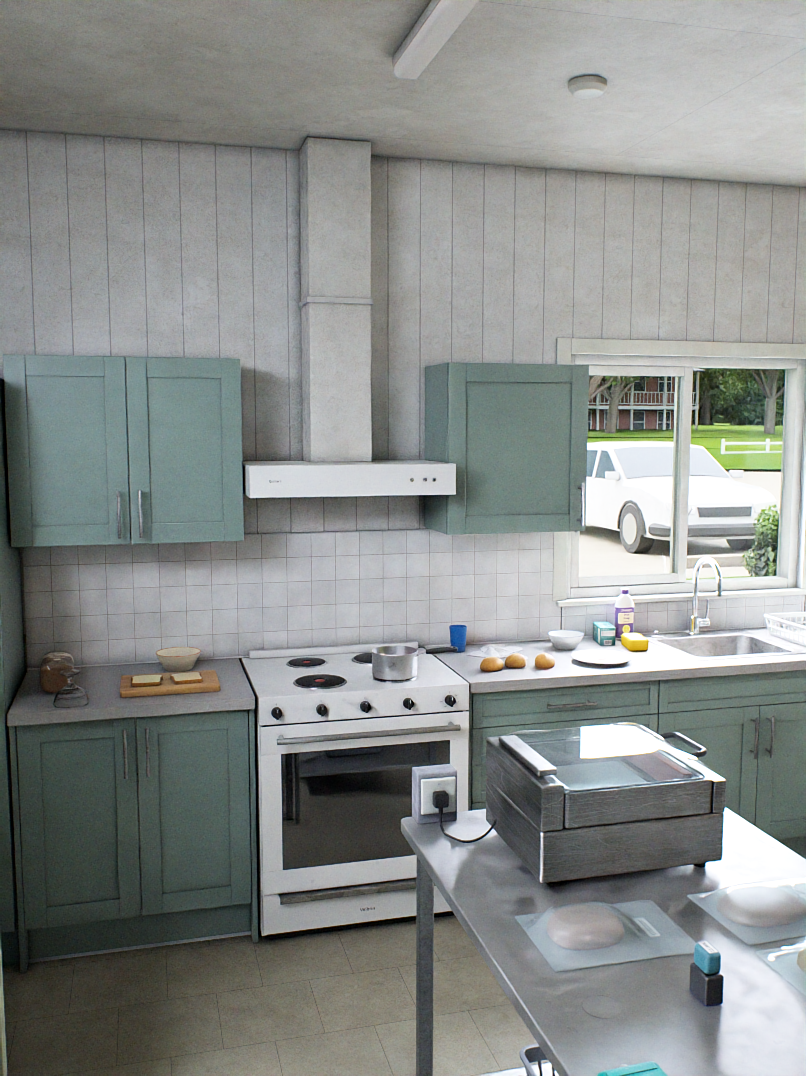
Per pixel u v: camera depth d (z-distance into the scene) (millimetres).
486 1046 2974
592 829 2036
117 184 3713
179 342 3833
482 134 3652
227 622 3992
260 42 2779
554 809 2007
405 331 4056
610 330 4287
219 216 3819
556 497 3958
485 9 2558
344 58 2899
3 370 3377
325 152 3698
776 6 2538
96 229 3711
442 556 4196
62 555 3801
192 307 3831
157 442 3540
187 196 3781
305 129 3592
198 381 3553
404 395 4085
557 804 2008
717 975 1622
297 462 3814
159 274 3787
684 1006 1622
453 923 3710
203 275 3828
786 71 3002
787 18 2613
